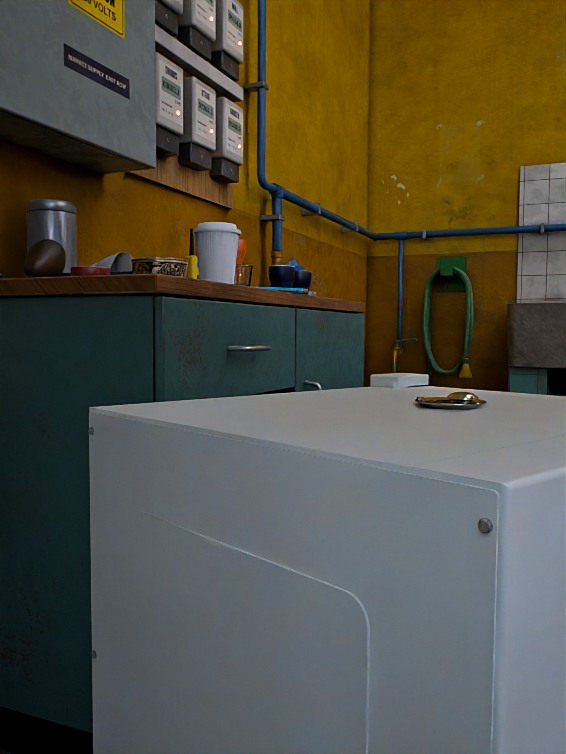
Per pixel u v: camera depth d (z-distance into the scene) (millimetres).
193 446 527
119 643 628
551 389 3246
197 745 536
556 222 3186
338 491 414
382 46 3465
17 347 1090
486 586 341
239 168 2218
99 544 650
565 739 389
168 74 1700
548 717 374
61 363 1057
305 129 2727
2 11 1120
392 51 3447
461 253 3372
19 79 1159
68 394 1055
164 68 1683
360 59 3352
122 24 1408
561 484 369
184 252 1928
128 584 611
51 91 1229
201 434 518
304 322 1481
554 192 3182
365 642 400
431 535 364
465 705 353
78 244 1522
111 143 1388
